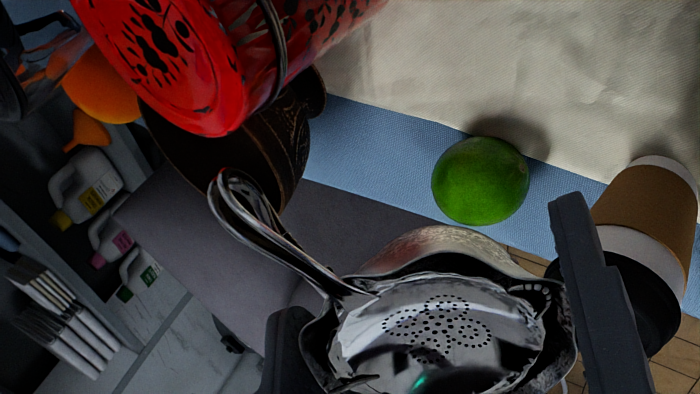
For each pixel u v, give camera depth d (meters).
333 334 0.169
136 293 1.613
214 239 1.272
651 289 0.219
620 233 0.228
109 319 1.374
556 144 0.292
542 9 0.223
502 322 0.185
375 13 0.232
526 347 0.192
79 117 1.117
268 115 0.257
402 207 0.400
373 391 0.199
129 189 1.408
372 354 0.189
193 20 0.147
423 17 0.246
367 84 0.298
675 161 0.267
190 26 0.151
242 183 0.128
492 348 0.198
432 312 0.183
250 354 2.773
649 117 0.255
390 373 0.199
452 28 0.247
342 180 0.393
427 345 0.197
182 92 0.183
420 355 0.200
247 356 2.766
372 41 0.269
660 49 0.220
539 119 0.281
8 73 0.206
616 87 0.247
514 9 0.227
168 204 1.196
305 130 0.291
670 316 0.229
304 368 0.185
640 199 0.241
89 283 1.612
